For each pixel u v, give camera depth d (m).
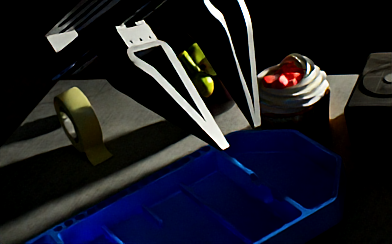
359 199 0.809
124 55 0.618
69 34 0.672
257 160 0.887
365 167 0.842
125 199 0.863
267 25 1.904
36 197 0.938
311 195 0.825
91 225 0.855
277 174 0.862
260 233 0.802
